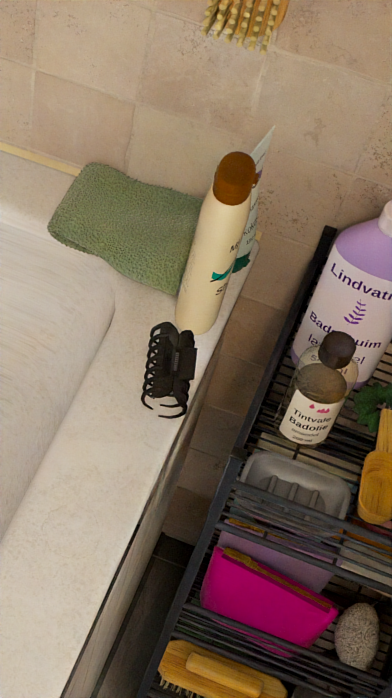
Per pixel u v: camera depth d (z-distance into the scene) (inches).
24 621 38.71
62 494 41.20
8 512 52.70
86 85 45.14
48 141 48.20
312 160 43.89
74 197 46.45
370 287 42.40
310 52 40.16
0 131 48.79
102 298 47.37
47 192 48.23
